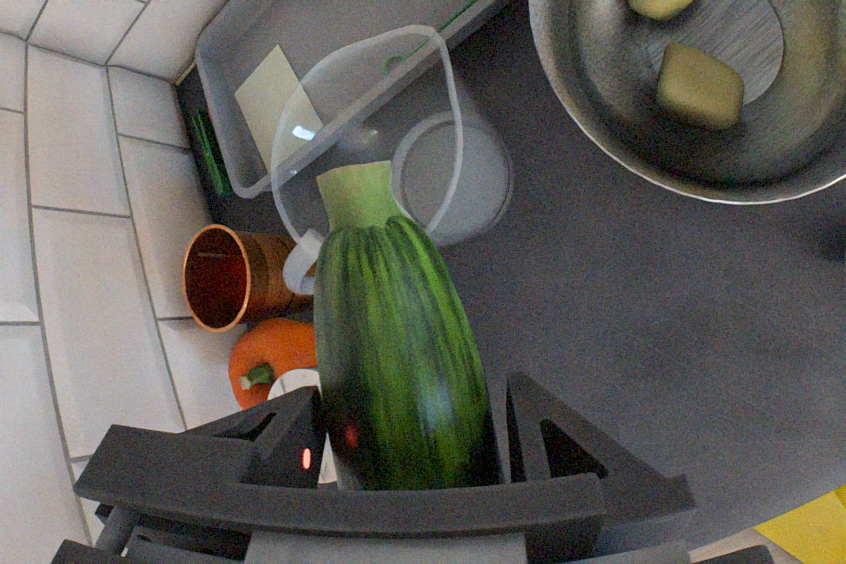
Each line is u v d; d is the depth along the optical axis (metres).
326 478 0.197
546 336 0.267
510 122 0.313
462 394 0.095
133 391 0.316
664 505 0.057
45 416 0.260
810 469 0.136
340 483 0.102
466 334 0.103
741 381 0.180
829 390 0.143
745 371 0.180
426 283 0.102
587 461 0.075
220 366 0.385
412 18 0.380
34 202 0.361
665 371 0.212
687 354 0.206
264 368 0.309
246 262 0.317
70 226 0.369
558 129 0.289
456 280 0.317
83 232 0.375
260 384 0.311
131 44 0.524
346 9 0.430
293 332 0.310
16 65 0.428
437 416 0.092
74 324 0.318
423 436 0.090
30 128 0.401
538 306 0.275
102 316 0.339
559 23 0.244
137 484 0.067
